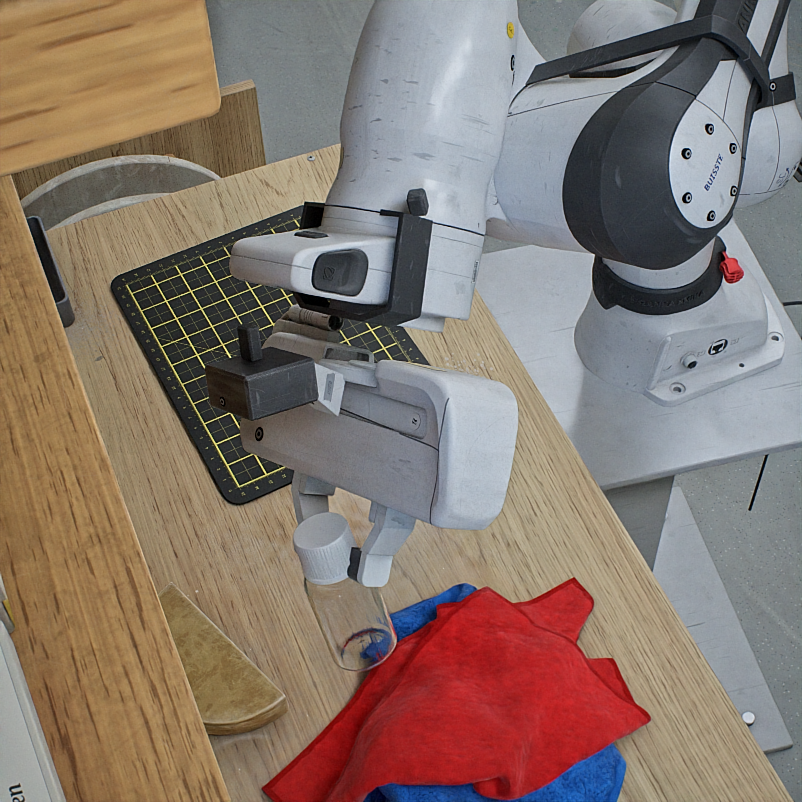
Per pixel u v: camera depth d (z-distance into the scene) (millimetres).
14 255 549
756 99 732
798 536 2121
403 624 1048
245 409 677
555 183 715
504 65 710
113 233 1352
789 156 1136
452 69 691
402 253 683
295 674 1049
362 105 704
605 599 1083
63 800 374
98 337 1268
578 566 1102
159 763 413
